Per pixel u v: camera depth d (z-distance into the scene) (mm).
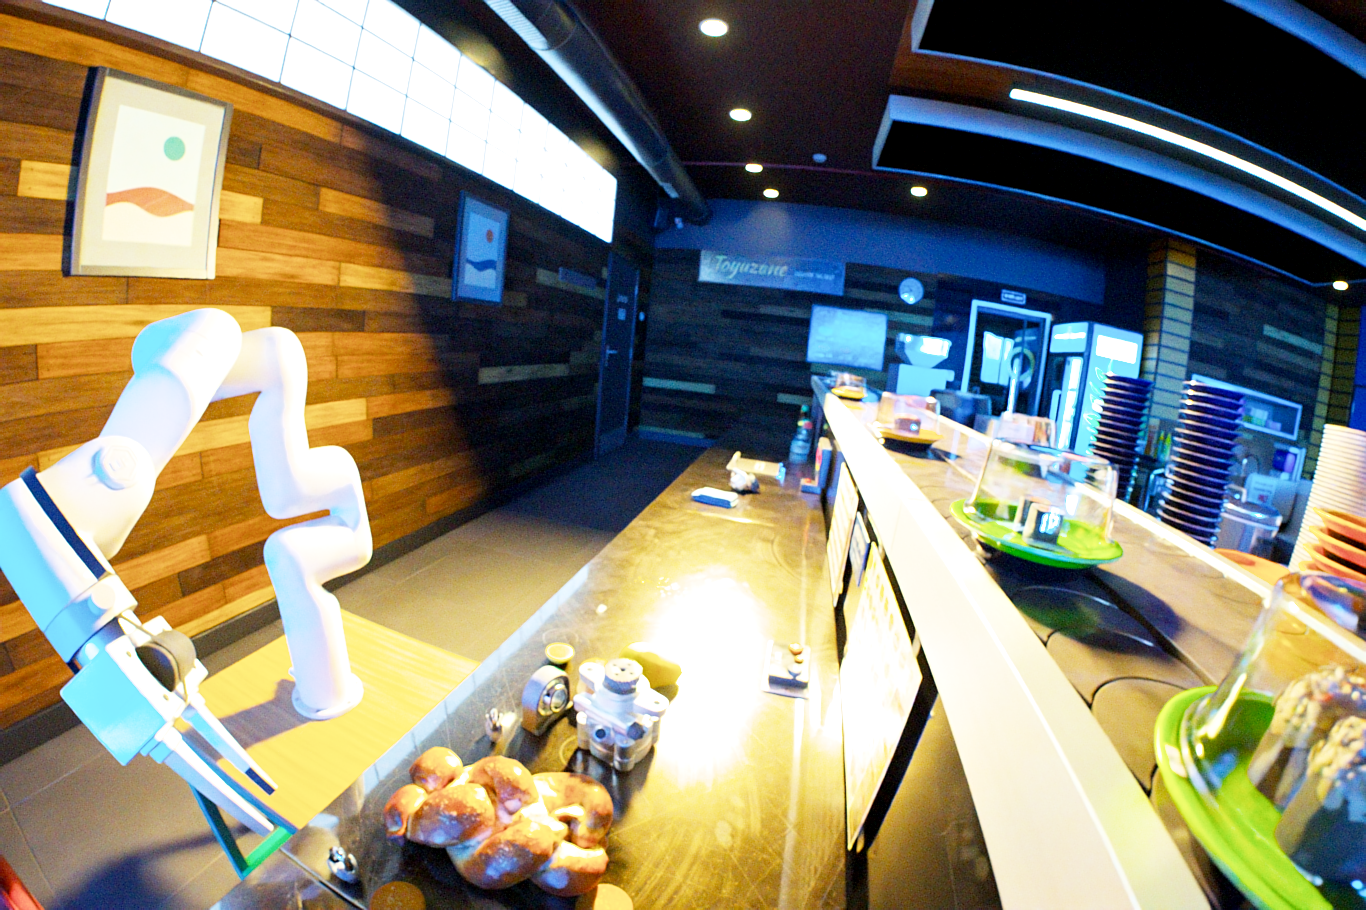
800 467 2158
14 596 751
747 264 5676
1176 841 91
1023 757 166
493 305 2998
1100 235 3886
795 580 1050
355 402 2102
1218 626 217
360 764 605
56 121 663
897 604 514
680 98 3161
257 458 614
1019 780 163
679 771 519
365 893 311
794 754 551
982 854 194
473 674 651
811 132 3440
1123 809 108
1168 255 3294
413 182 2159
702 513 1444
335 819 377
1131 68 1265
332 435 1994
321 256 1756
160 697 236
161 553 1254
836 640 893
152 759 924
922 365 2968
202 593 1416
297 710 674
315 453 684
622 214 4811
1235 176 1858
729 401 6061
